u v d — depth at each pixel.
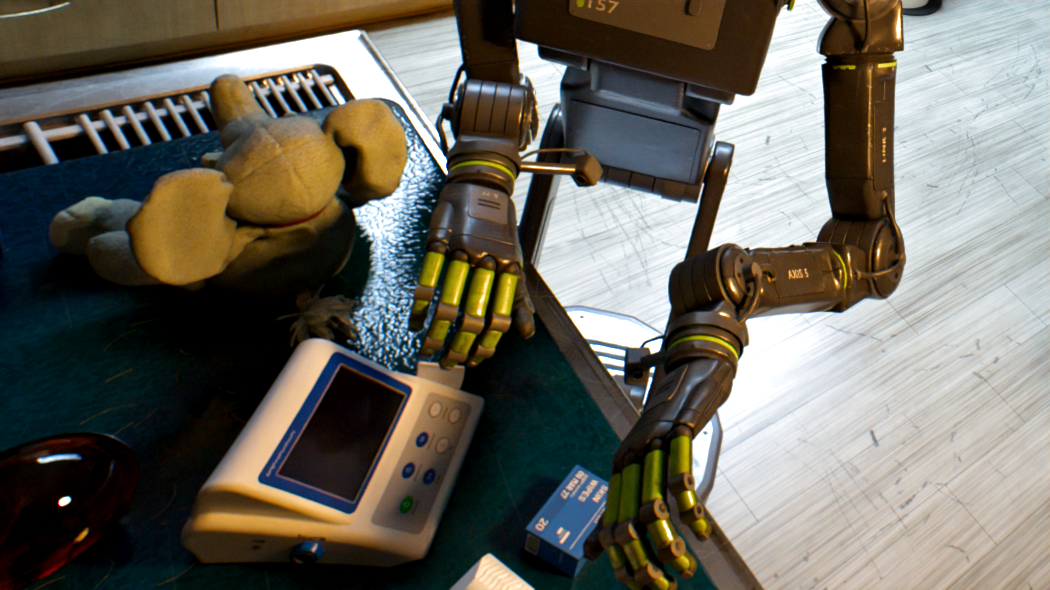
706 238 1.626
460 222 0.889
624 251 2.357
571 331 1.071
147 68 1.184
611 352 1.841
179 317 0.934
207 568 0.795
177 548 0.802
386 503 0.824
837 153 1.159
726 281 0.879
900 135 3.025
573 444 0.945
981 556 2.023
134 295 0.941
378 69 1.295
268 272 0.944
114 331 0.913
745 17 1.145
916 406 2.262
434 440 0.878
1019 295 2.640
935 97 3.239
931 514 2.062
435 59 2.676
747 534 1.911
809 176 2.756
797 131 2.892
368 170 0.930
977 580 1.980
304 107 1.211
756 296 0.882
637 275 2.313
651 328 1.911
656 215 2.475
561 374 0.999
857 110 1.150
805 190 2.707
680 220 2.486
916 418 2.236
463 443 0.890
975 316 2.533
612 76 1.259
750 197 2.623
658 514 0.714
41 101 1.119
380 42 2.663
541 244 1.641
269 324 0.950
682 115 1.364
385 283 1.019
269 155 0.874
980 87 3.366
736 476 1.997
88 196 1.009
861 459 2.113
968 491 2.131
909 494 2.083
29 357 0.887
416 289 0.842
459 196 0.915
